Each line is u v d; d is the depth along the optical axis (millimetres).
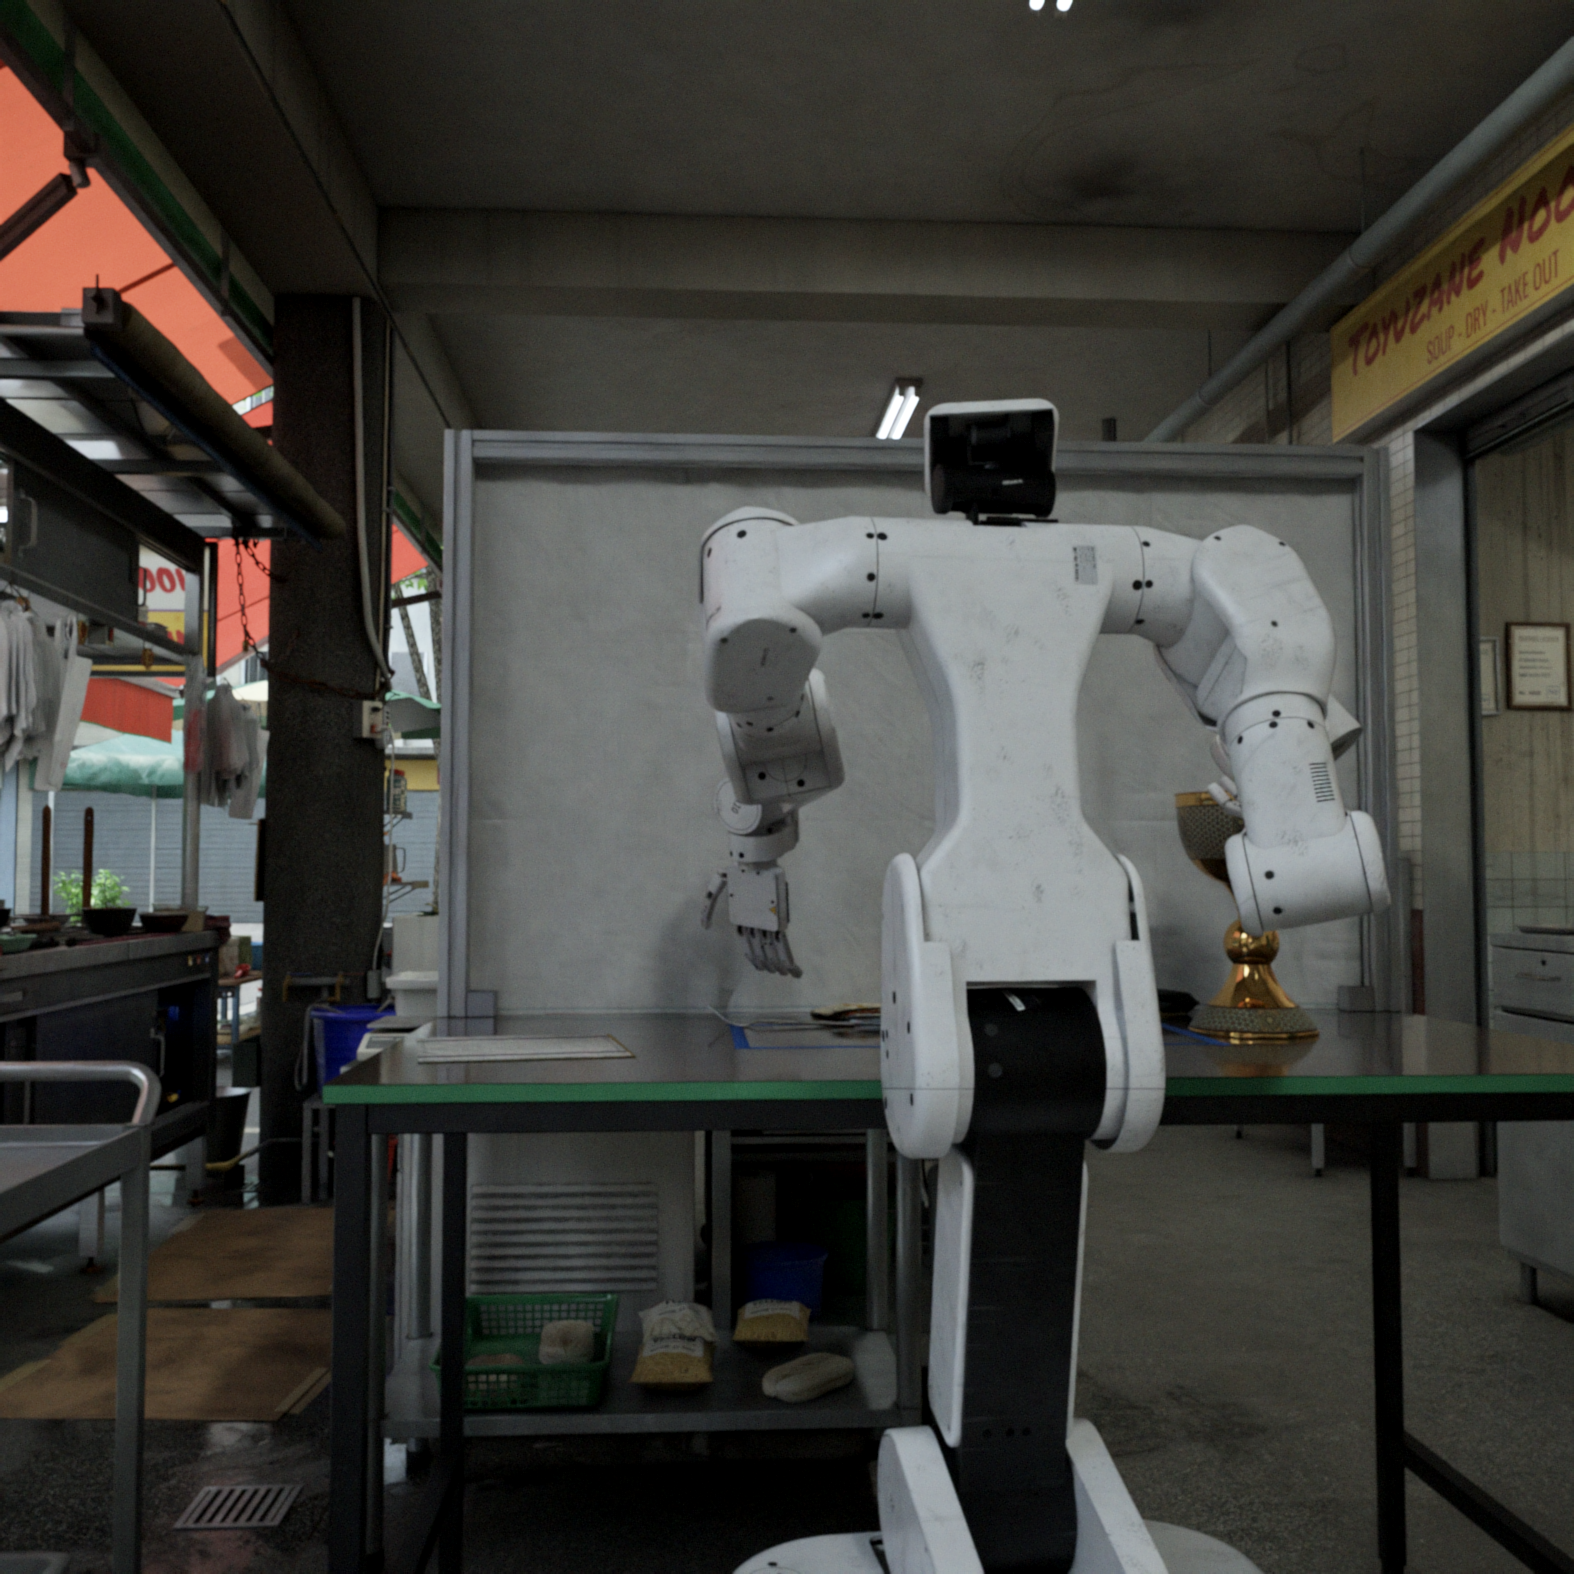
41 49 3615
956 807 1393
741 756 1691
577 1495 2590
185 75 3942
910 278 5602
